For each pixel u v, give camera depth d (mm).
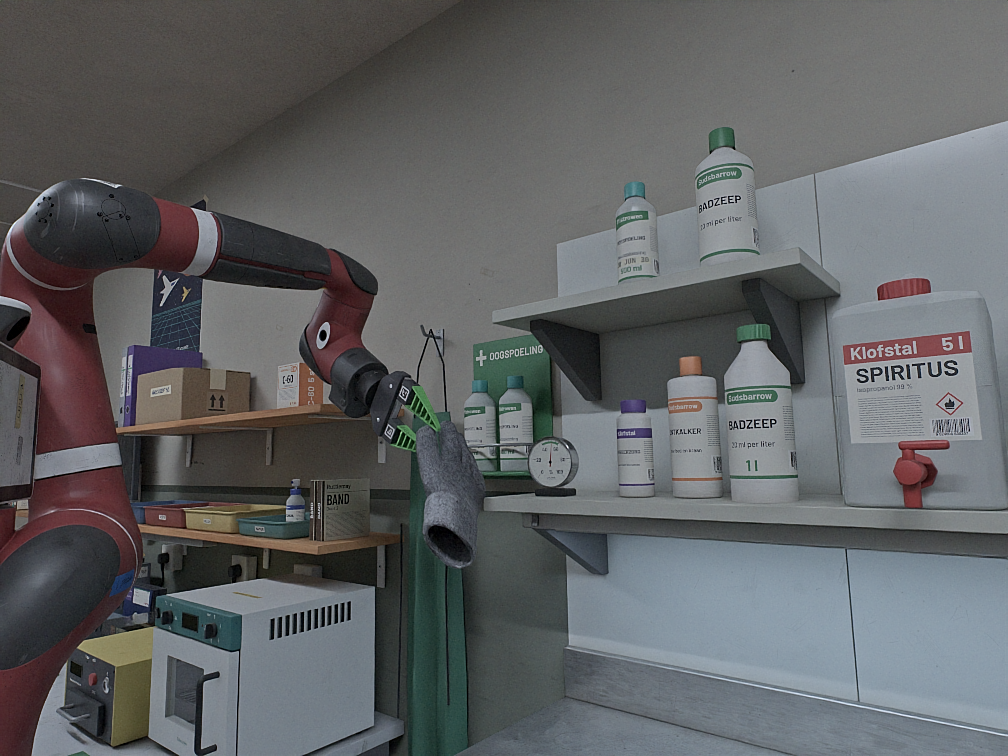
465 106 1532
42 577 618
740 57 1111
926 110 928
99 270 793
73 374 830
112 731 1357
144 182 2542
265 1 1563
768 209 1056
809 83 1034
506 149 1437
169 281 2485
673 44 1195
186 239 816
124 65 1800
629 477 976
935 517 670
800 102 1041
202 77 1863
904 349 701
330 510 1444
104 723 1389
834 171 997
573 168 1316
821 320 990
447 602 1359
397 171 1672
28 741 627
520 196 1399
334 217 1832
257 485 1966
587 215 1284
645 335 1177
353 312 1076
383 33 1688
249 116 2077
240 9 1588
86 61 1779
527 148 1398
